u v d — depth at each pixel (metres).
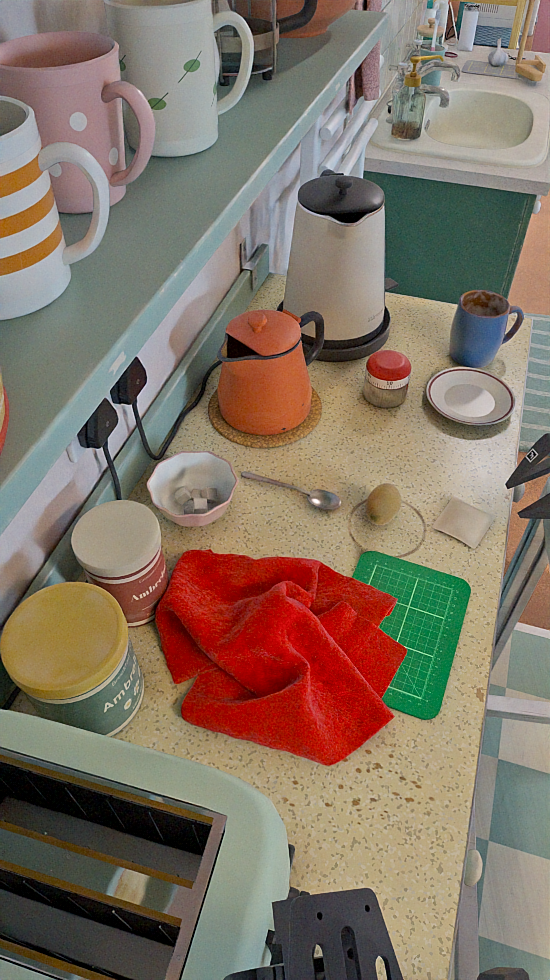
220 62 0.626
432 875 0.568
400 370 0.927
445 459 0.899
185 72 0.486
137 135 0.522
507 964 1.245
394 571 0.774
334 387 0.998
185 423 0.946
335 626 0.698
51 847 0.408
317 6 0.708
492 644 0.715
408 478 0.876
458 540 0.808
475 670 0.695
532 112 1.785
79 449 0.723
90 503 0.773
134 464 0.847
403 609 0.741
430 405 0.971
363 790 0.615
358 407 0.968
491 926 1.288
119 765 0.442
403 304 1.145
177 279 0.420
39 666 0.564
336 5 0.718
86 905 0.427
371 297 0.992
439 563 0.786
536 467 0.815
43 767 0.440
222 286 1.051
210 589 0.741
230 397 0.894
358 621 0.707
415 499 0.852
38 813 0.491
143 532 0.667
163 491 0.828
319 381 1.008
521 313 0.998
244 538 0.811
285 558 0.757
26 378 0.347
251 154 0.536
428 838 0.587
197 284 0.954
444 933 0.539
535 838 1.394
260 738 0.630
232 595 0.735
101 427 0.710
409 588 0.759
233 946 0.374
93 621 0.594
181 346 0.951
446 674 0.689
